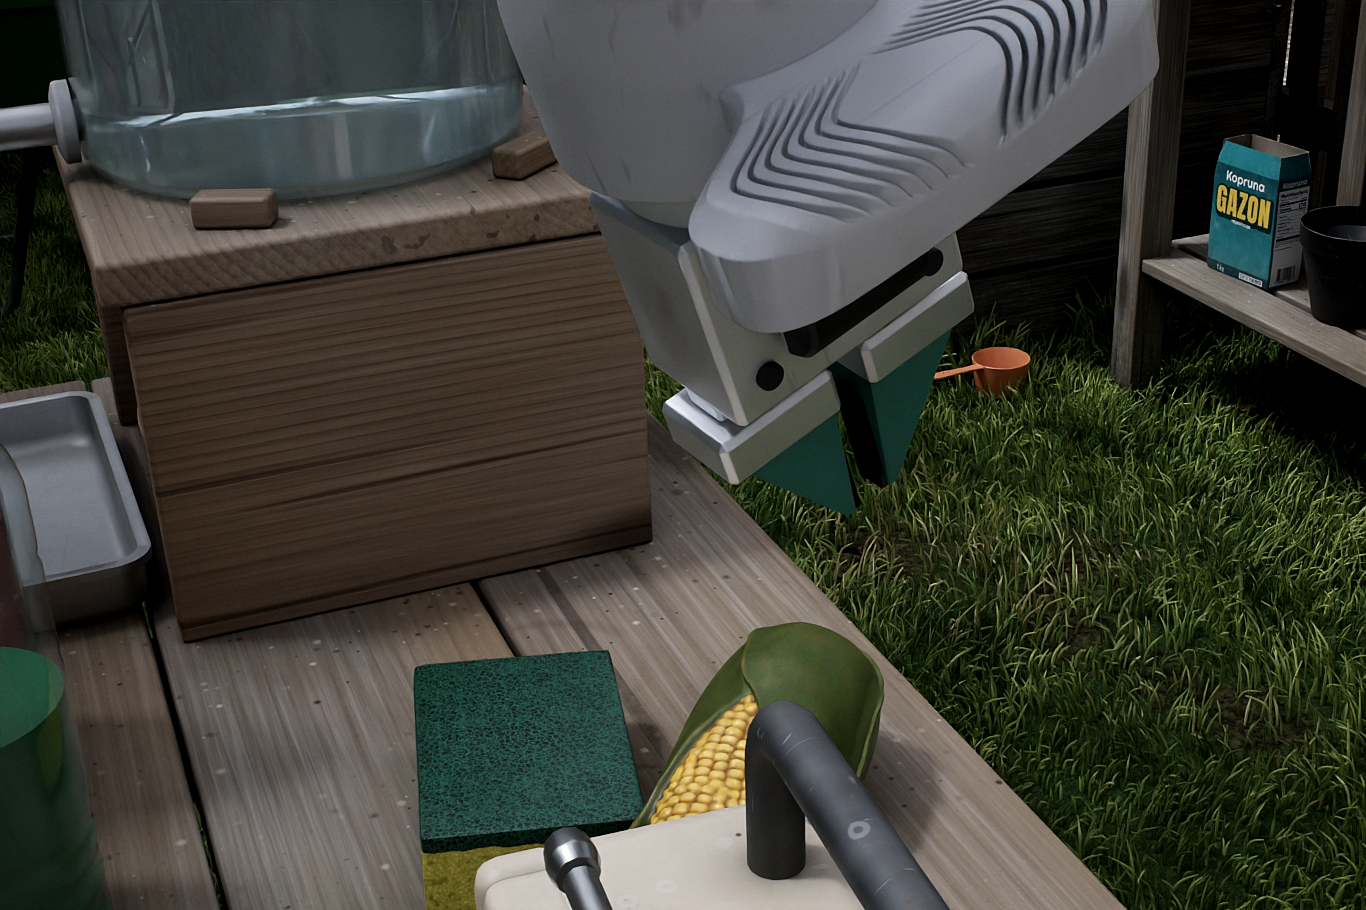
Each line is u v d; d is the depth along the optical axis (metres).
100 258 0.657
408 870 0.590
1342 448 2.617
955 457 2.557
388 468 0.725
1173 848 1.813
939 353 0.406
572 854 0.347
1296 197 2.496
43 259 3.520
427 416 0.722
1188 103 2.917
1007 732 1.973
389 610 0.742
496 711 0.612
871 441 0.413
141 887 0.587
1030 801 1.891
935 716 0.659
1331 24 3.042
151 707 0.683
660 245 0.345
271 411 0.697
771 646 0.589
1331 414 2.690
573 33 0.309
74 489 0.850
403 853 0.598
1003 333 2.925
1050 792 1.889
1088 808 1.877
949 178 0.288
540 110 0.336
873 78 0.299
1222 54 2.904
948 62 0.294
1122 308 2.739
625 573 0.763
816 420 0.388
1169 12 2.522
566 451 0.752
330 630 0.729
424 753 0.591
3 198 3.949
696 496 0.825
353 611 0.742
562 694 0.621
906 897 0.304
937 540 2.411
